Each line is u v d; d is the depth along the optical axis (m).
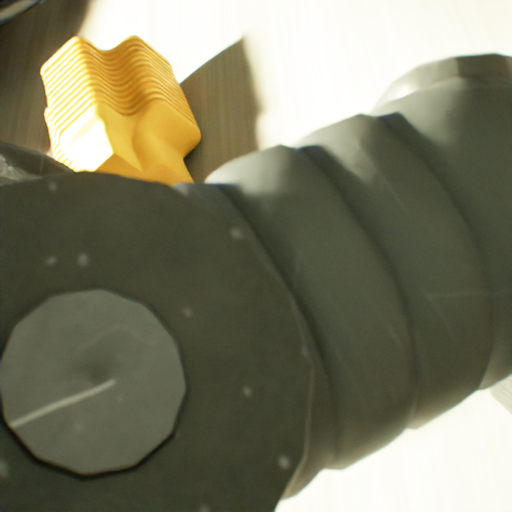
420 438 0.138
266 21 0.235
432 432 0.137
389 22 0.199
